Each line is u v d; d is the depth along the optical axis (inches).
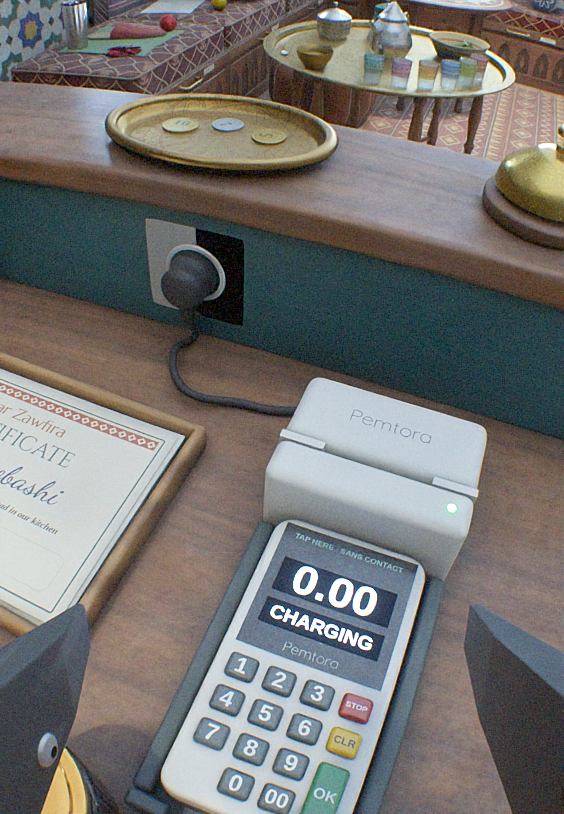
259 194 16.19
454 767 11.76
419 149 18.55
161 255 18.89
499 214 15.46
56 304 21.39
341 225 15.67
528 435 17.99
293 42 77.44
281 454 13.96
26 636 4.05
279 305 18.54
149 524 15.15
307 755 10.65
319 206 15.87
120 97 20.91
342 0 129.35
